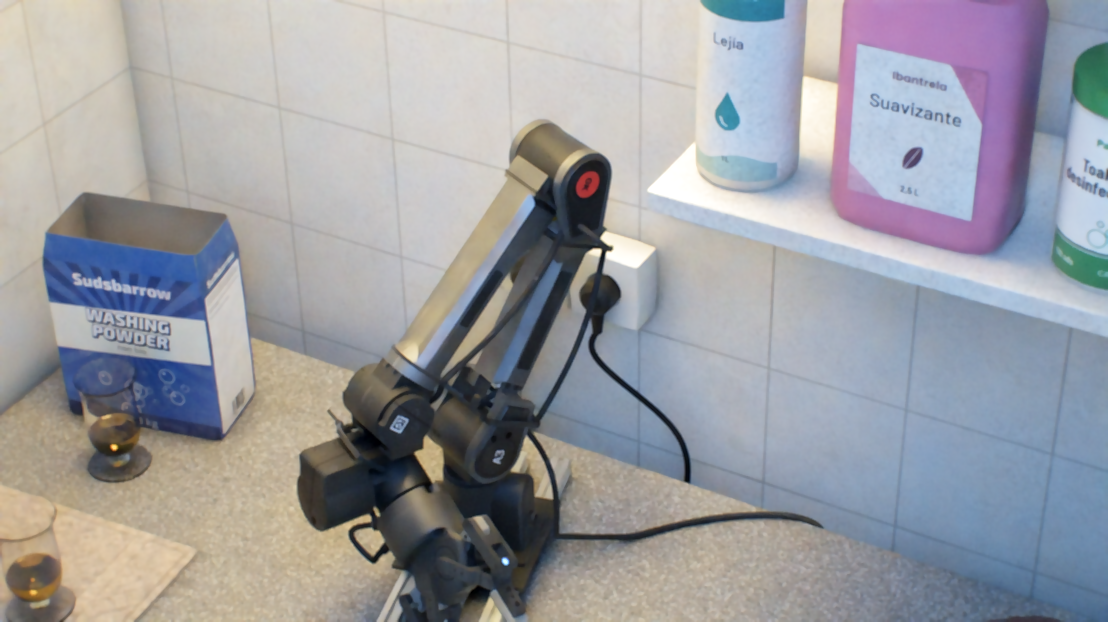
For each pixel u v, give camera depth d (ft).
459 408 6.582
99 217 7.425
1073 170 5.120
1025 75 5.112
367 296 7.750
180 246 7.384
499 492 6.648
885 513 7.002
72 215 7.348
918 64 5.156
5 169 7.296
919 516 6.933
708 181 5.721
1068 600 6.793
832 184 5.523
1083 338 6.248
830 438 6.956
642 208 6.860
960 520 6.852
